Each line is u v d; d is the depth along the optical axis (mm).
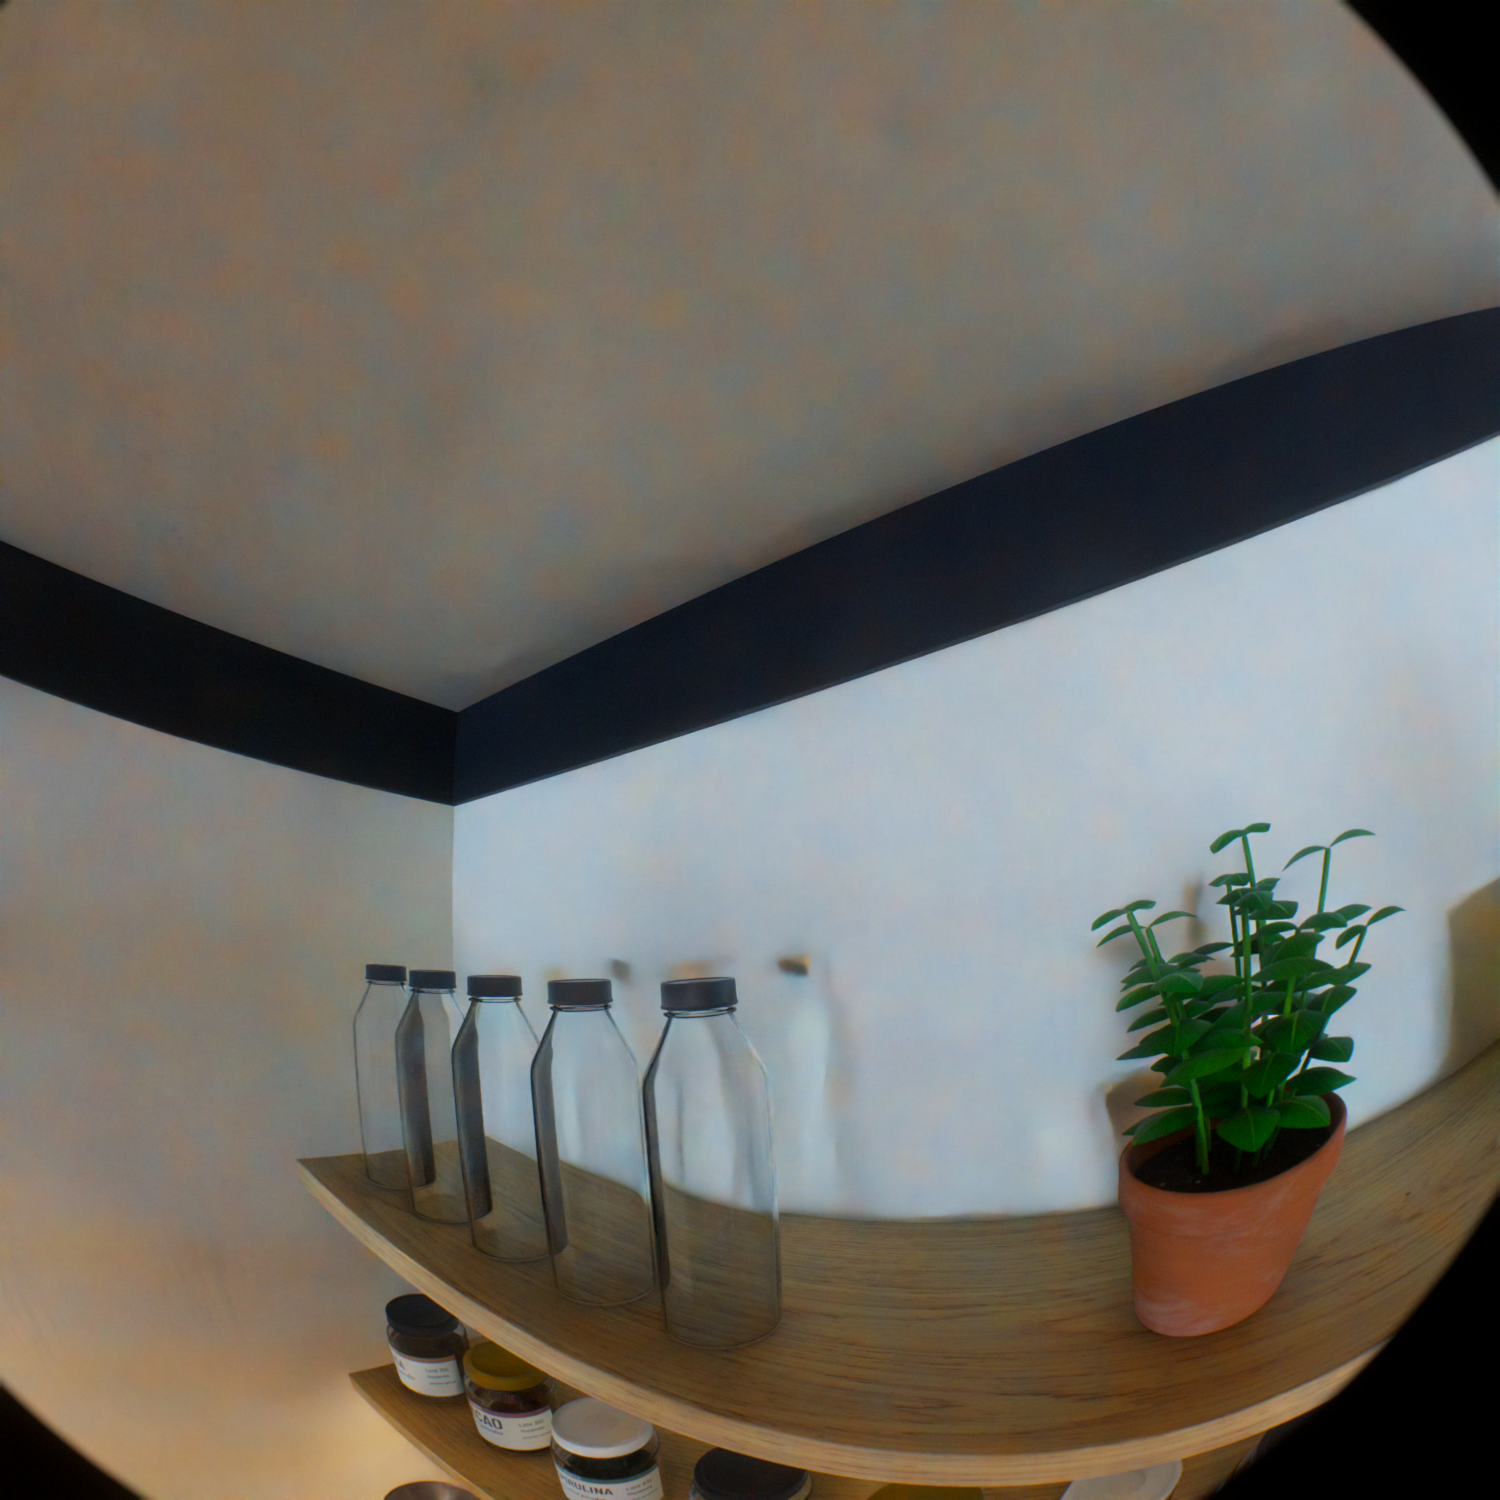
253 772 534
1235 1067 127
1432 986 104
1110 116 141
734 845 478
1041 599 365
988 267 252
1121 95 126
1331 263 147
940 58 141
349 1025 523
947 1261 219
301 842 557
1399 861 156
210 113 119
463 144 184
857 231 241
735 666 515
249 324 244
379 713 679
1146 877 282
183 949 409
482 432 361
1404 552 179
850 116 180
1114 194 185
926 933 363
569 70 157
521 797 662
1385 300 137
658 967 485
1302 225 137
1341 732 209
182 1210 274
